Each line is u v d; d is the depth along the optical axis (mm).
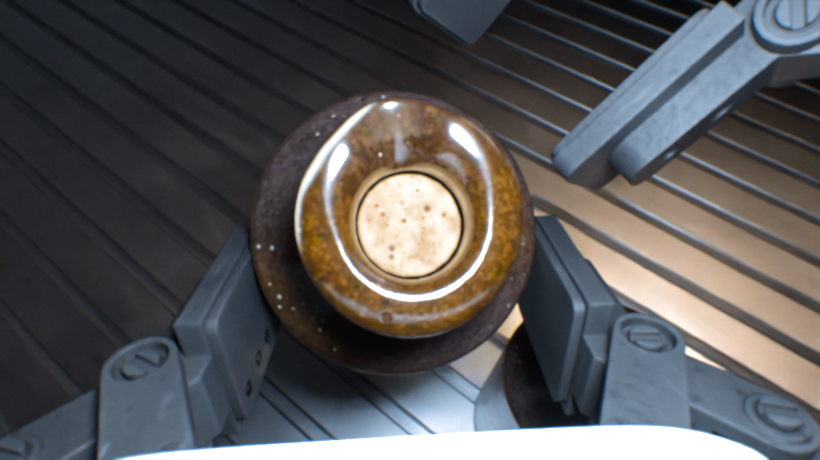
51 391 290
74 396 300
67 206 381
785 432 69
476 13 127
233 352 93
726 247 344
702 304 320
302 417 293
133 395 71
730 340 306
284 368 298
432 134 74
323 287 73
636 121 87
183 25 490
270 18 501
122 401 70
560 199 368
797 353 313
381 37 477
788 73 85
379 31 482
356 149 72
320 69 451
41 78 447
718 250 343
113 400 71
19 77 448
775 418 69
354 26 487
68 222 358
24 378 295
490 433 57
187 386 79
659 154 89
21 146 400
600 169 101
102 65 470
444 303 74
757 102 425
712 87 83
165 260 340
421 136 75
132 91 453
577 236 349
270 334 118
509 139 402
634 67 451
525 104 424
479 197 75
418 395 289
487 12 129
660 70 81
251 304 105
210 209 364
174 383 73
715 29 76
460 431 277
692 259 338
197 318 84
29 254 352
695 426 75
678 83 82
